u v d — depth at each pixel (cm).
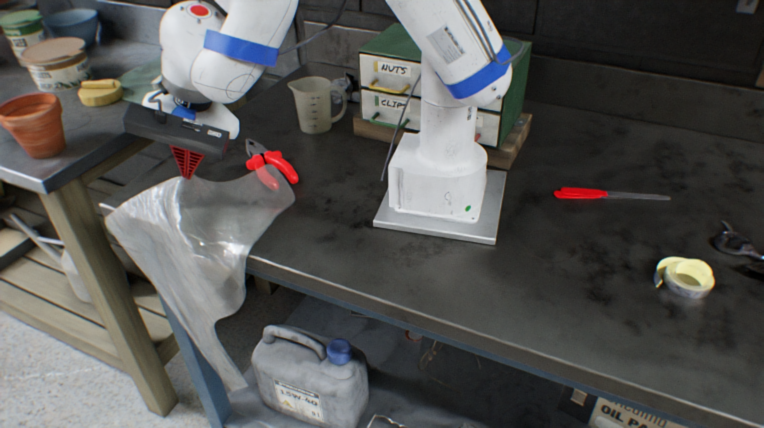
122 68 142.3
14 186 208.3
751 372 61.0
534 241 79.8
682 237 79.9
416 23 55.8
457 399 133.8
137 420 154.7
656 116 106.5
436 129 76.1
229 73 59.4
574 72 108.7
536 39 111.0
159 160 191.0
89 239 115.8
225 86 60.5
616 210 85.3
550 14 106.5
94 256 118.1
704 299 70.0
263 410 132.3
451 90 62.6
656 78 102.5
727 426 57.5
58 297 160.7
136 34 156.5
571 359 63.0
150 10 148.8
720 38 96.1
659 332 65.9
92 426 153.3
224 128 72.4
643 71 103.3
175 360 171.3
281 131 107.3
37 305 158.2
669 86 102.3
